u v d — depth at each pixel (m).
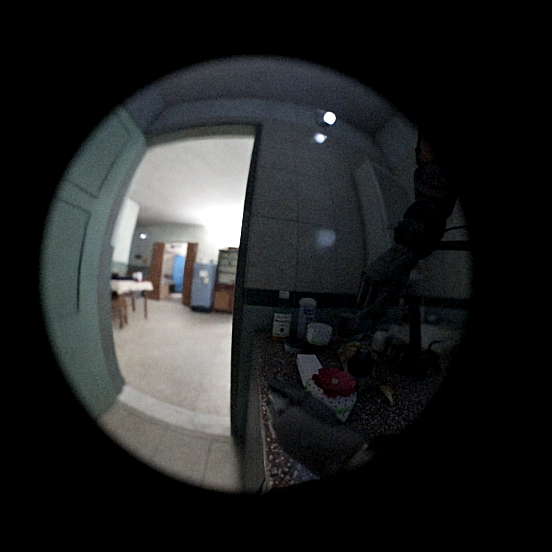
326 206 0.532
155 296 3.568
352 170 0.564
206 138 0.660
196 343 1.607
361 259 0.531
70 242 0.250
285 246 0.509
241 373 0.473
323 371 0.152
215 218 3.421
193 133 0.573
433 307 0.383
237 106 0.556
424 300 0.459
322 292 0.510
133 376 0.677
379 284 0.117
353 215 0.541
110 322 0.564
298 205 0.522
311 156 0.547
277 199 0.517
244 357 0.478
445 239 0.305
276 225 0.511
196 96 0.506
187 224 3.830
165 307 3.054
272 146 0.535
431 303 0.402
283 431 0.063
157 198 2.220
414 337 0.160
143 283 1.854
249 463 0.169
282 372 0.236
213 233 3.834
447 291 0.297
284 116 0.571
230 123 0.540
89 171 0.235
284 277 0.503
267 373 0.232
